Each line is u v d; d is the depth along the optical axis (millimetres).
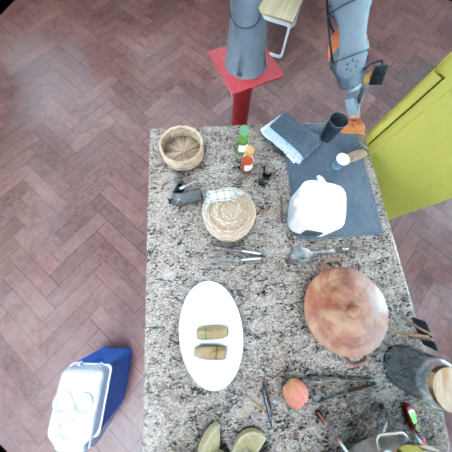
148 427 718
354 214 943
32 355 1551
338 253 899
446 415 1558
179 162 901
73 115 2097
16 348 1559
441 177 1108
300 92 2283
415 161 1136
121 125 2088
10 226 1788
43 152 1979
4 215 1810
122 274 1723
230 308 815
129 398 1507
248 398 726
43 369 1532
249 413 739
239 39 1002
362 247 910
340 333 716
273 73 1169
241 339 783
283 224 923
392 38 2549
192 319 805
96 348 1579
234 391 754
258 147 1018
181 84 2249
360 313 696
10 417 1449
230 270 863
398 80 2380
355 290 751
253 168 987
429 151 1057
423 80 899
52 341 1579
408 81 2381
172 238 888
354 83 841
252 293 843
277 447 718
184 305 806
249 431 709
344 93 2303
